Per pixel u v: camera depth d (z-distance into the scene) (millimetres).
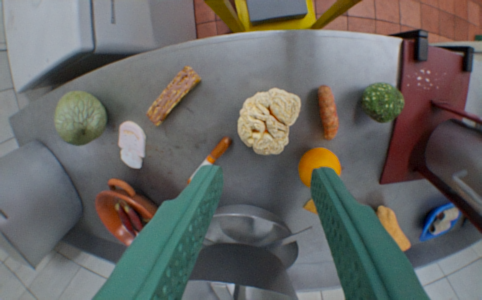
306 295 358
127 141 292
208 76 247
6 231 153
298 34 213
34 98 437
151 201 353
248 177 315
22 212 207
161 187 345
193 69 243
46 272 310
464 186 117
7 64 276
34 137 332
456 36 730
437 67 194
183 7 732
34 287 240
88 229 493
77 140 223
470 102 210
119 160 326
